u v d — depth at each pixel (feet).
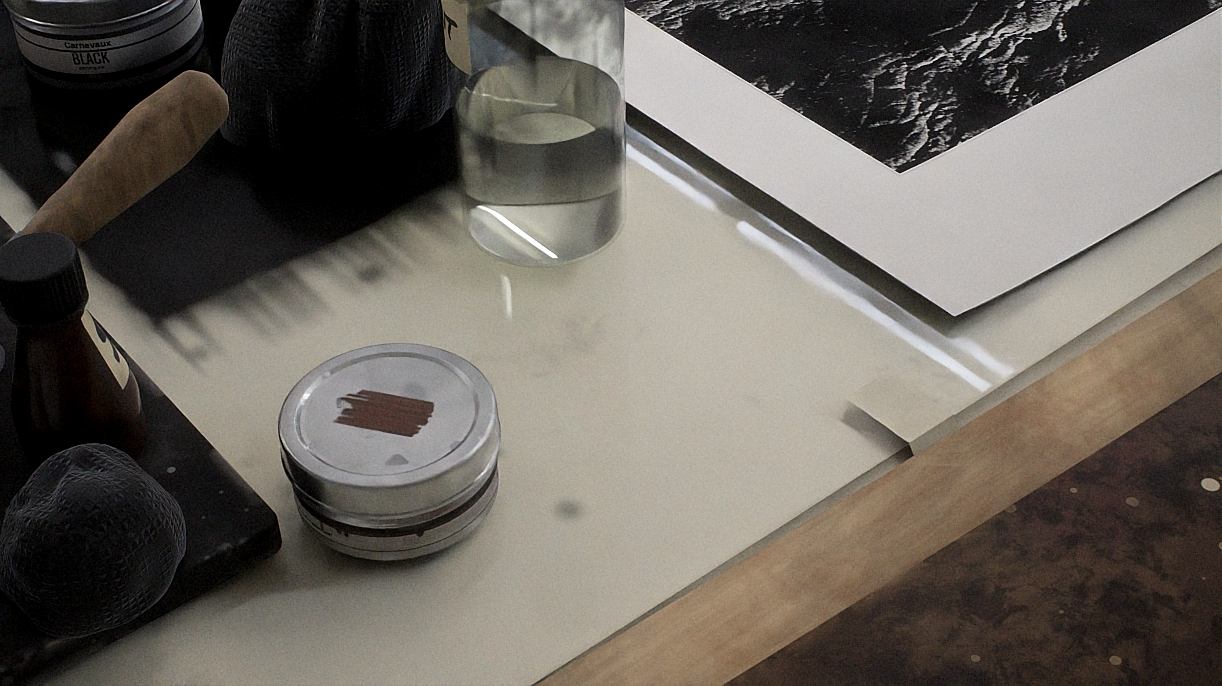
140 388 2.084
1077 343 2.212
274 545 1.921
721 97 2.634
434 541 1.911
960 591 1.707
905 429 2.065
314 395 1.958
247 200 2.461
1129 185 2.438
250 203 2.455
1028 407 1.985
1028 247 2.327
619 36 2.169
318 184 2.487
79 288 1.843
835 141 2.539
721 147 2.512
